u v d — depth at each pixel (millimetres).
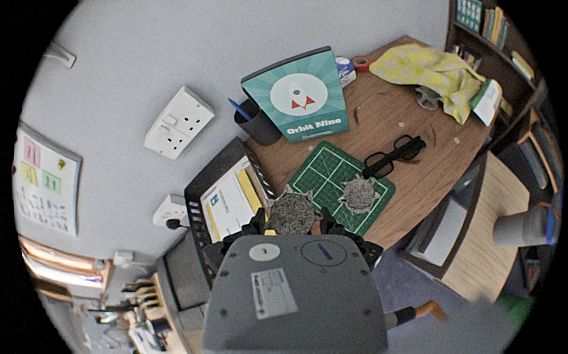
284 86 211
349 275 78
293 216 188
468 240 247
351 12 237
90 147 174
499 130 417
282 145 374
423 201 219
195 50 200
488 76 320
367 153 287
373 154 274
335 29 272
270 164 371
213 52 221
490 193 235
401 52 285
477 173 337
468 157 189
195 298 422
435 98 227
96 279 508
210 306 58
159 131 248
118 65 126
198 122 287
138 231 453
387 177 259
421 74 262
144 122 240
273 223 175
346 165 295
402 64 295
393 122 280
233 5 161
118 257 426
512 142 242
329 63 171
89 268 514
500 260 151
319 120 286
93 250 334
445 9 198
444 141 222
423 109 256
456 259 251
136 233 453
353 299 61
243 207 340
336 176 297
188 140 304
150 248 579
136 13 78
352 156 295
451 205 547
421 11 233
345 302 60
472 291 182
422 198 221
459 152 202
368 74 338
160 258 542
